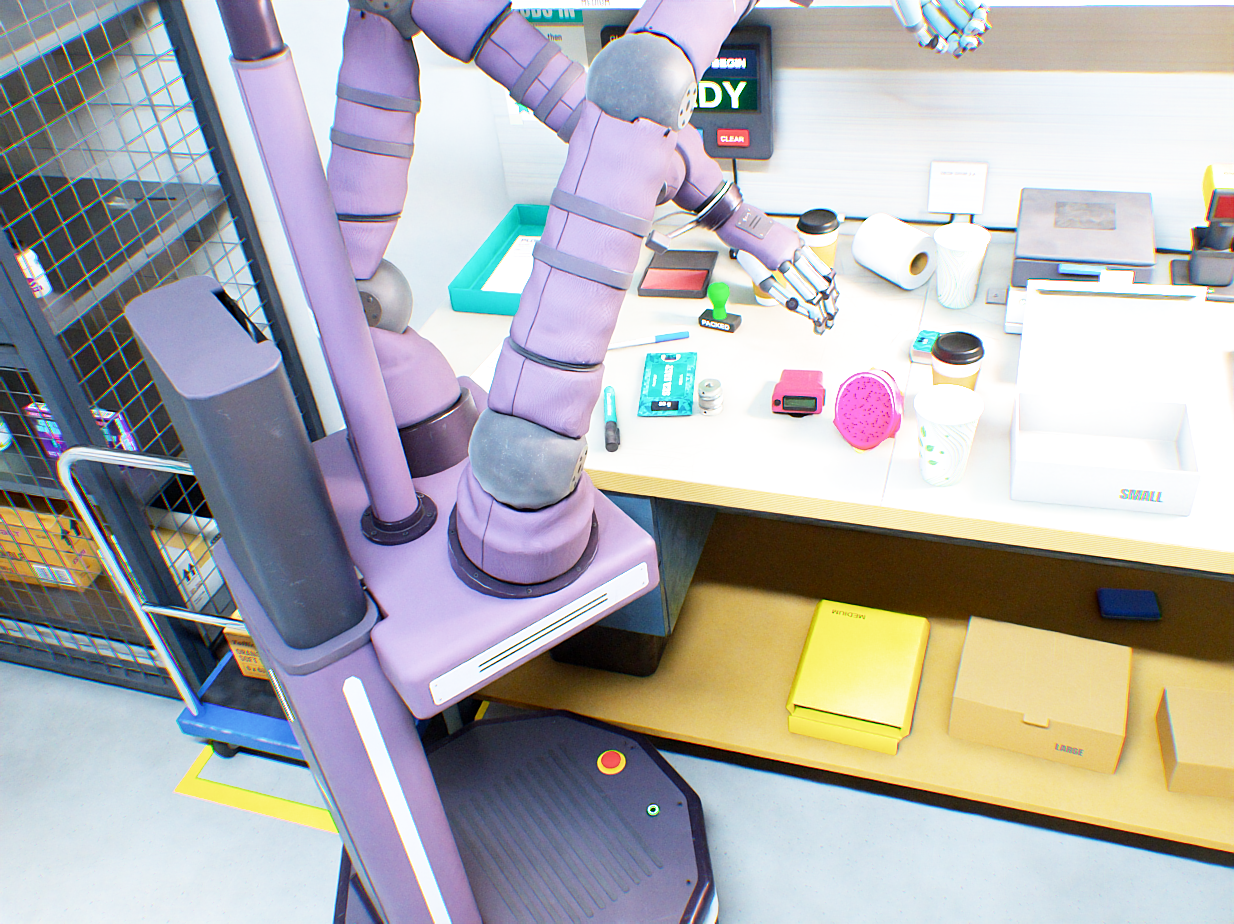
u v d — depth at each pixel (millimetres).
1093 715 1792
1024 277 1579
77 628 2537
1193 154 1671
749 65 1727
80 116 2334
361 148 1270
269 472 1048
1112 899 1895
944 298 1714
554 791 1881
